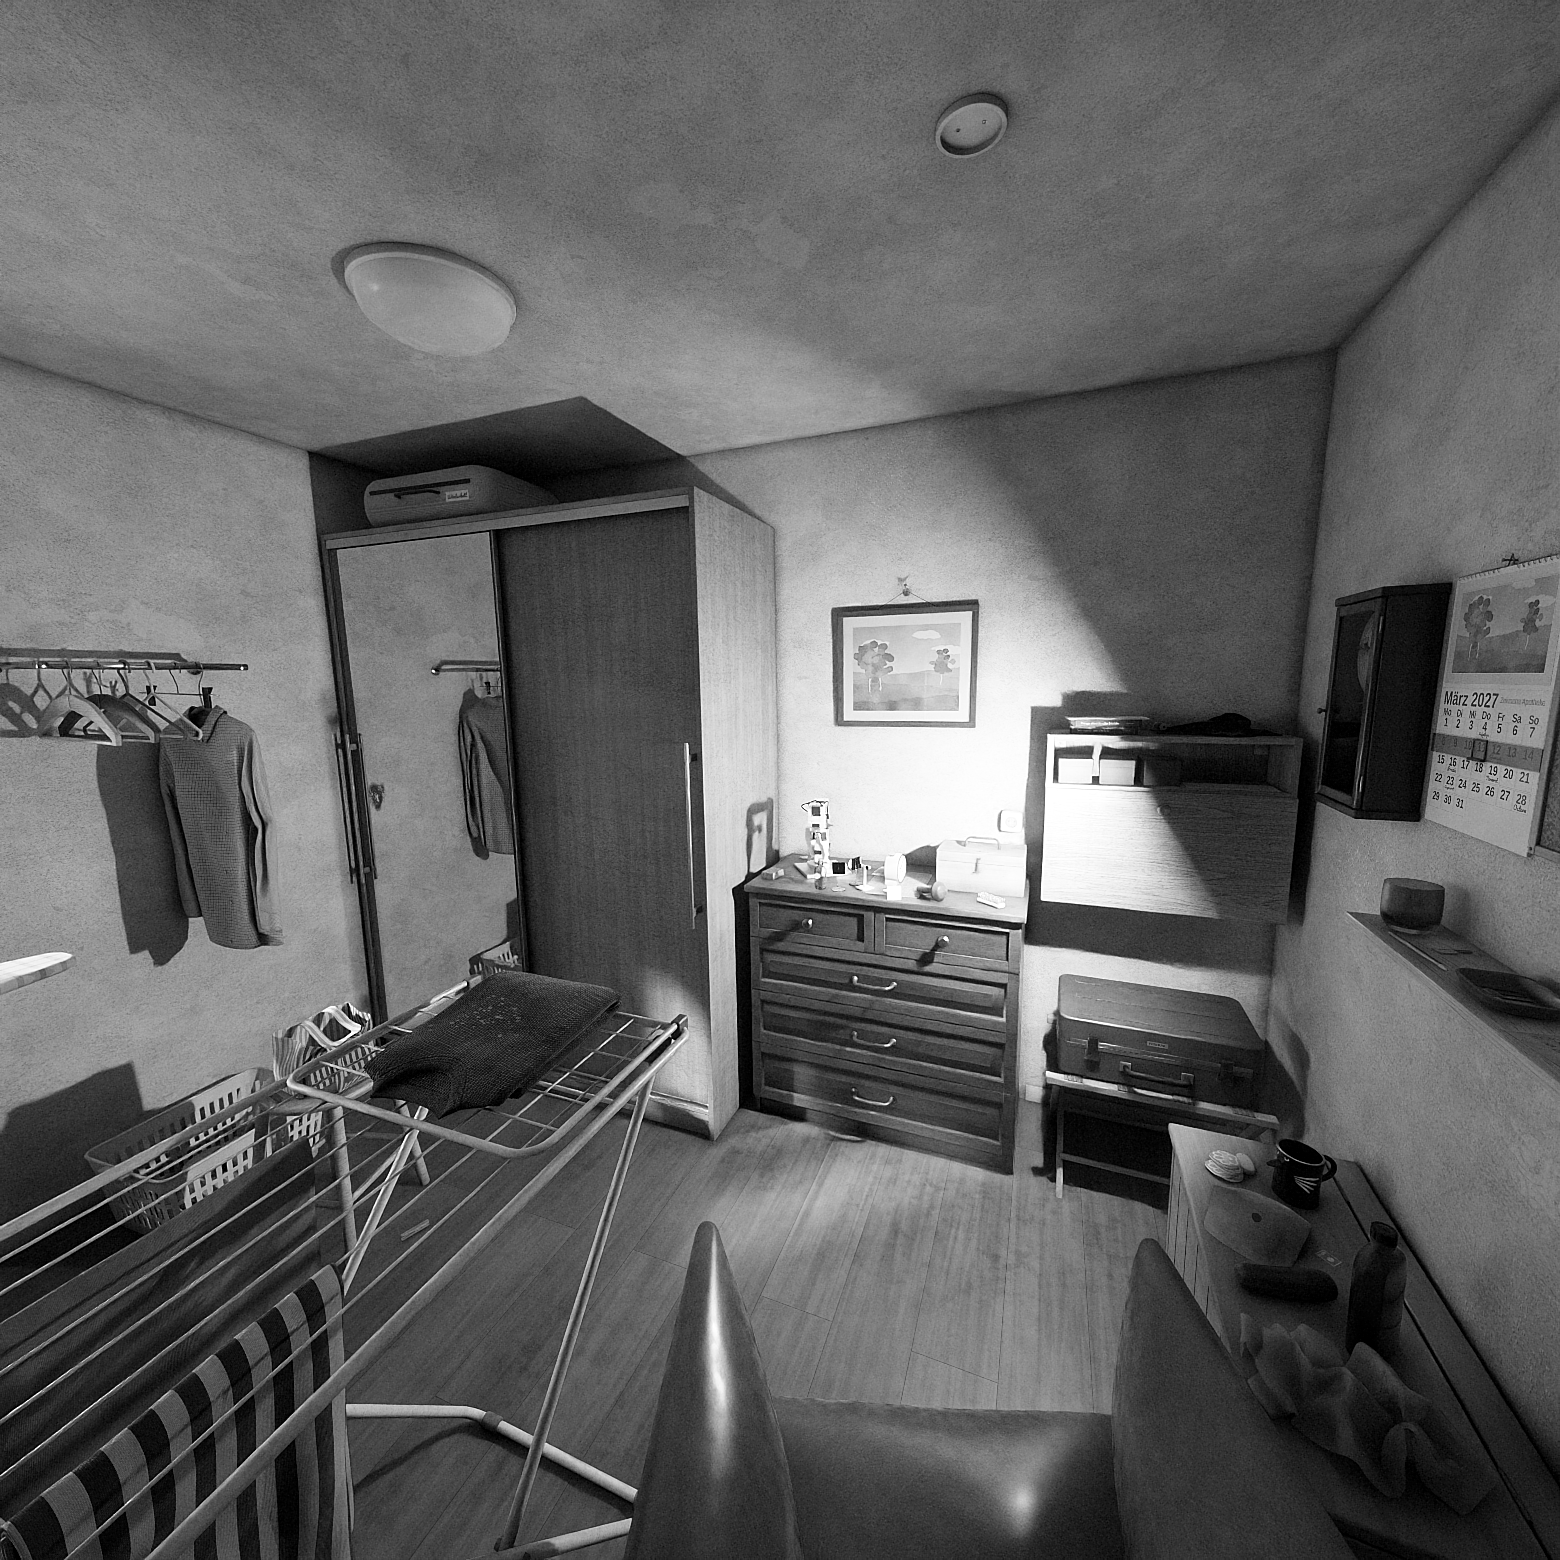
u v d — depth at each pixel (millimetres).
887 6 893
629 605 2151
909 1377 1516
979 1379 1511
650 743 2196
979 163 1161
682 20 907
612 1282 1761
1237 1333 1131
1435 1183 1237
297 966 2576
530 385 1987
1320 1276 1174
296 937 2567
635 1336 1618
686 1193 2056
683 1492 701
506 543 2297
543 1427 948
